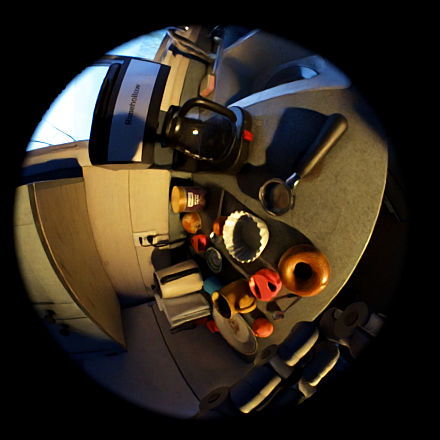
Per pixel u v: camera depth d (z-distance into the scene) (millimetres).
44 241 97
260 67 262
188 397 176
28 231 65
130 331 409
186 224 493
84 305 179
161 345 392
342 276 128
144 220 505
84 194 304
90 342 180
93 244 365
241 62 257
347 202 121
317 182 159
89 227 344
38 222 84
